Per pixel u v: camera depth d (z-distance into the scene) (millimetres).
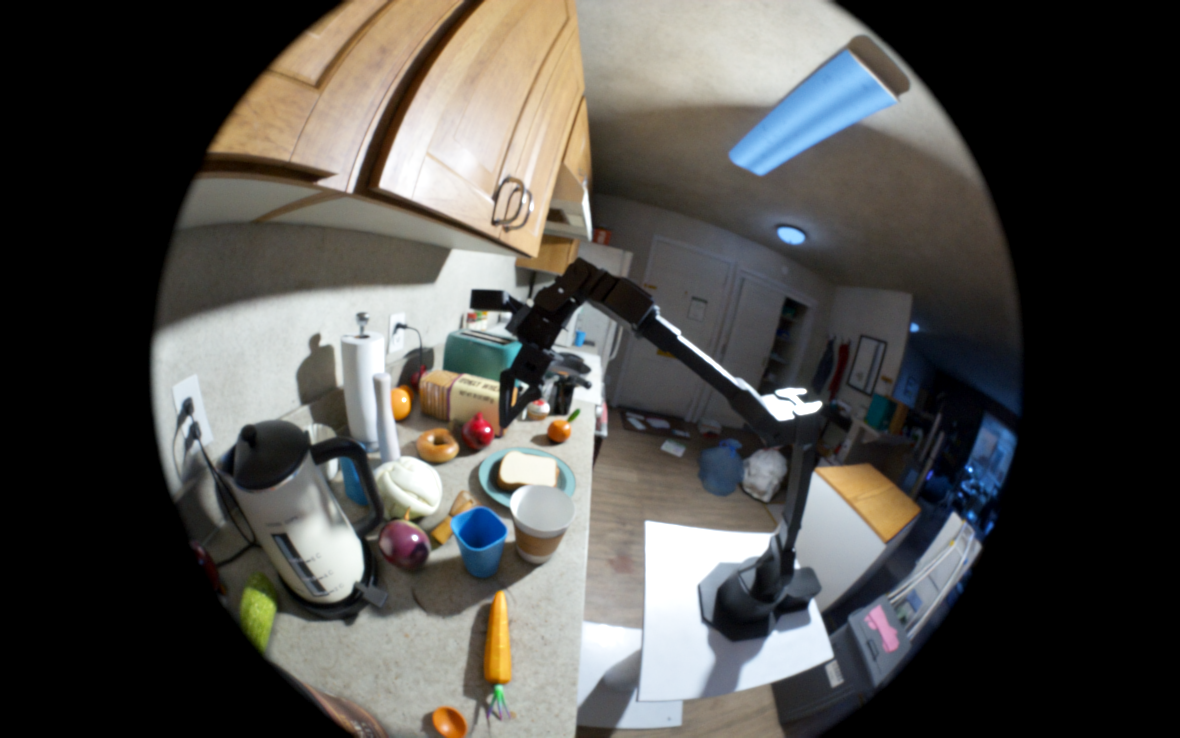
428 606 213
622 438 2630
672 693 169
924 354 2707
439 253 790
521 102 354
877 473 957
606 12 363
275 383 268
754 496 1906
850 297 2451
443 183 265
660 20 363
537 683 152
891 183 535
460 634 192
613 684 497
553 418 823
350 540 194
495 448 608
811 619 246
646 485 1969
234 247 110
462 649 172
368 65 61
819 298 2828
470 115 241
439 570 275
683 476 2160
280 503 104
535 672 168
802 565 837
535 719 98
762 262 2780
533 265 1609
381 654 110
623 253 2007
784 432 244
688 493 1935
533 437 696
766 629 256
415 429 577
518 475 490
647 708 400
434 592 238
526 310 316
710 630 286
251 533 107
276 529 92
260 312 210
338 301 419
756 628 265
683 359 299
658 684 190
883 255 1249
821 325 2924
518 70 270
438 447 498
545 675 166
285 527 102
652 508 1719
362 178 154
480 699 109
